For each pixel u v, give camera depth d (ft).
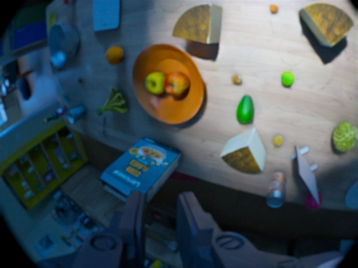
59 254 6.877
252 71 1.612
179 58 1.813
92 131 3.456
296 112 1.571
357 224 4.302
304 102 1.487
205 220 0.199
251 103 1.656
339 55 1.105
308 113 1.509
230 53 1.628
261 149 1.834
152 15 1.769
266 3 1.233
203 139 2.248
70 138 10.700
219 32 1.525
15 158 6.349
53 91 10.088
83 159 11.090
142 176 2.066
